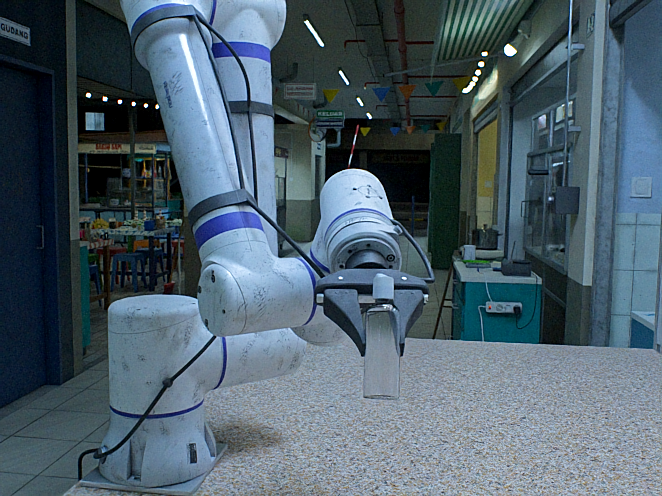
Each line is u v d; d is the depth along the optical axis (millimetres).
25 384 3996
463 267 3893
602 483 1078
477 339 3549
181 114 955
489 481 1083
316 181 15564
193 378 1068
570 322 2872
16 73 3819
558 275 3815
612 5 2533
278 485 1060
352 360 1814
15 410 3756
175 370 1040
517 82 4982
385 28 6756
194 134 938
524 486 1066
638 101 2723
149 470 1021
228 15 1117
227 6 1109
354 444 1232
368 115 15089
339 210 861
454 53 5022
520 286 3493
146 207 11086
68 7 4205
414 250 13046
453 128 12020
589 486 1067
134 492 1026
